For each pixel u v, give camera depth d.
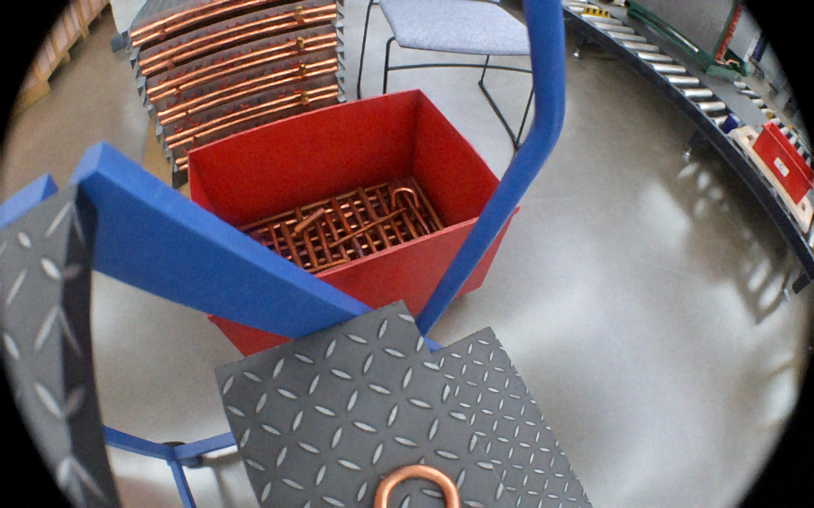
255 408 0.306
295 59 0.901
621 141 1.424
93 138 1.257
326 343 0.349
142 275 0.191
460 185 0.848
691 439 0.727
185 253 0.197
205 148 0.713
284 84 0.898
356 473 0.283
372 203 1.001
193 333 0.835
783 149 0.941
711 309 0.972
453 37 0.850
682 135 1.572
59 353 0.079
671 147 1.476
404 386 0.331
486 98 1.474
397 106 0.876
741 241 1.176
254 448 0.285
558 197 1.180
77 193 0.119
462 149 0.784
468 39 0.856
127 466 0.607
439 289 0.444
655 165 1.364
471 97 1.467
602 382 0.836
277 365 0.332
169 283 0.209
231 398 0.308
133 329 0.814
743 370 0.839
